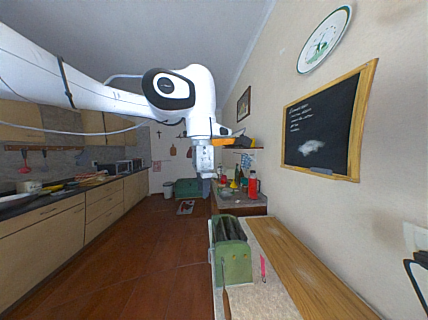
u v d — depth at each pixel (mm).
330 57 566
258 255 616
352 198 491
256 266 567
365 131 454
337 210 538
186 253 1438
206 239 1622
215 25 1112
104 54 1477
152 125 3023
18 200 1133
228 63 1533
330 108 538
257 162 1190
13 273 1158
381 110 427
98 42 1343
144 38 1242
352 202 492
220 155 3287
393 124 408
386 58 432
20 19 1279
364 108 451
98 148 2293
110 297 1156
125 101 292
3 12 1257
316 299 476
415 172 383
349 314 460
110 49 1402
